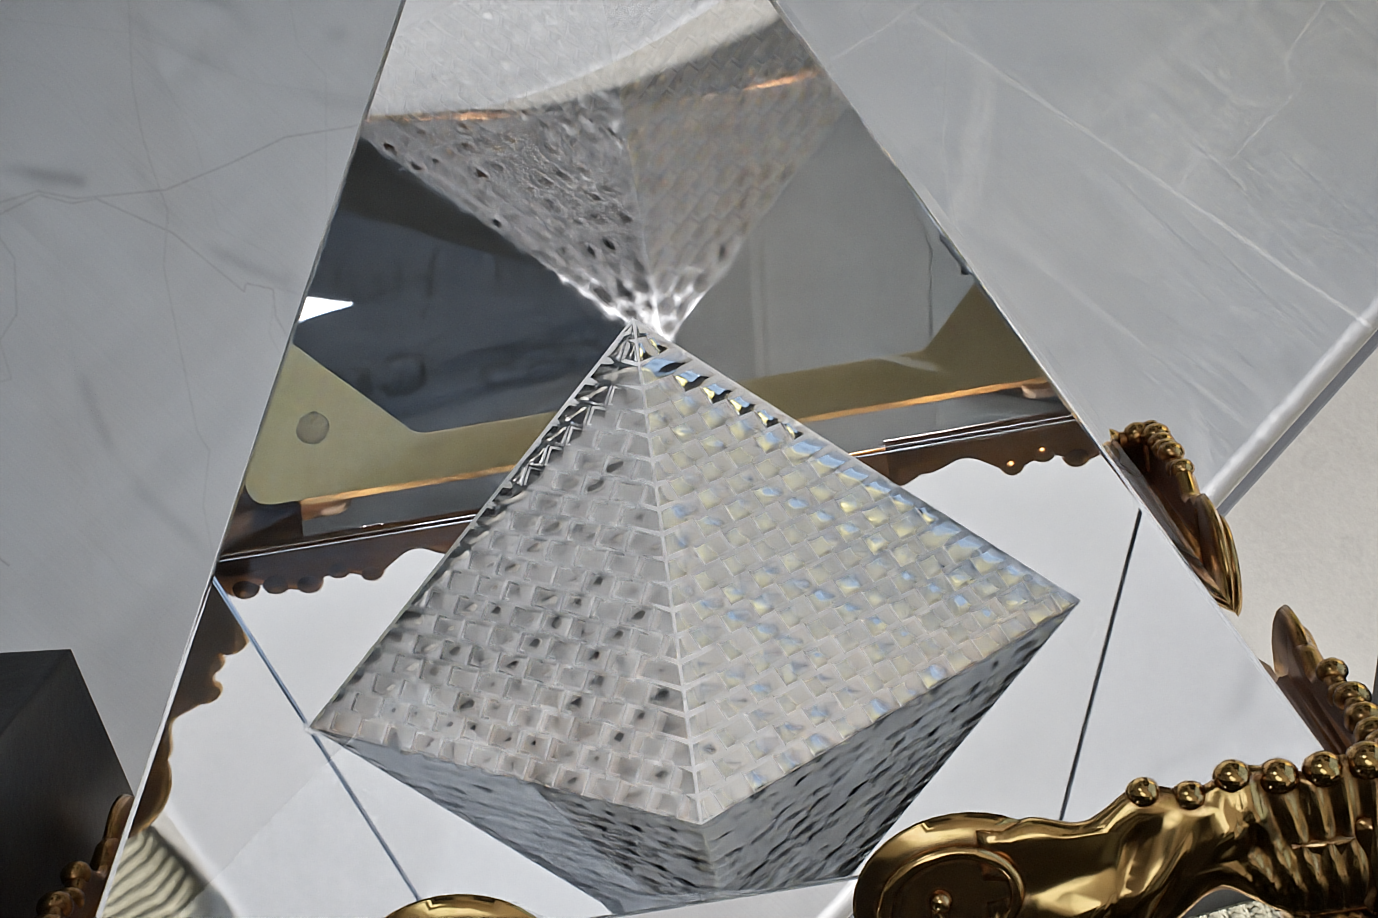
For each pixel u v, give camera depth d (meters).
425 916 0.112
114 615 0.236
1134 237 0.242
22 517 0.236
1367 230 0.243
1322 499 0.283
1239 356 0.242
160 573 0.236
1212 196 0.243
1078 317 0.241
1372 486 0.283
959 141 0.241
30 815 0.125
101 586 0.236
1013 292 0.241
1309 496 0.283
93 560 0.236
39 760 0.127
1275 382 0.242
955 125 0.241
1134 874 0.111
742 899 0.238
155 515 0.236
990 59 0.242
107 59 0.237
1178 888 0.112
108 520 0.236
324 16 0.238
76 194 0.237
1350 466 0.283
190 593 0.236
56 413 0.236
